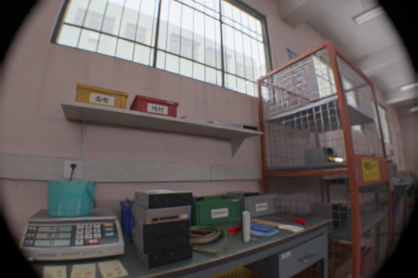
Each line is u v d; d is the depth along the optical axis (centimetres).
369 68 351.0
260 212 121.0
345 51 349.7
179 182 125.2
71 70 101.0
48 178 83.8
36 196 82.7
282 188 180.1
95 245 53.9
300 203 192.1
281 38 230.7
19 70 85.5
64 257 48.0
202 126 116.3
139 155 114.4
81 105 80.0
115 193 103.5
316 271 118.6
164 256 52.9
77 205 64.5
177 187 123.9
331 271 110.4
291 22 246.0
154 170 113.2
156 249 52.3
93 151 101.2
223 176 139.6
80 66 104.0
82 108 82.3
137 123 108.3
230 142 154.4
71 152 95.1
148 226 52.7
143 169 109.8
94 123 103.8
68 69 100.1
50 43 96.1
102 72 110.5
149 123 108.6
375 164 128.9
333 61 116.3
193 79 145.9
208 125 115.2
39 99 90.1
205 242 70.8
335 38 315.6
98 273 44.8
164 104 105.0
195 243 70.6
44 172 83.3
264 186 156.6
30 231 49.7
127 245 67.7
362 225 121.4
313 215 132.7
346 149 106.3
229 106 161.3
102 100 87.9
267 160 163.7
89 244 53.5
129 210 79.2
